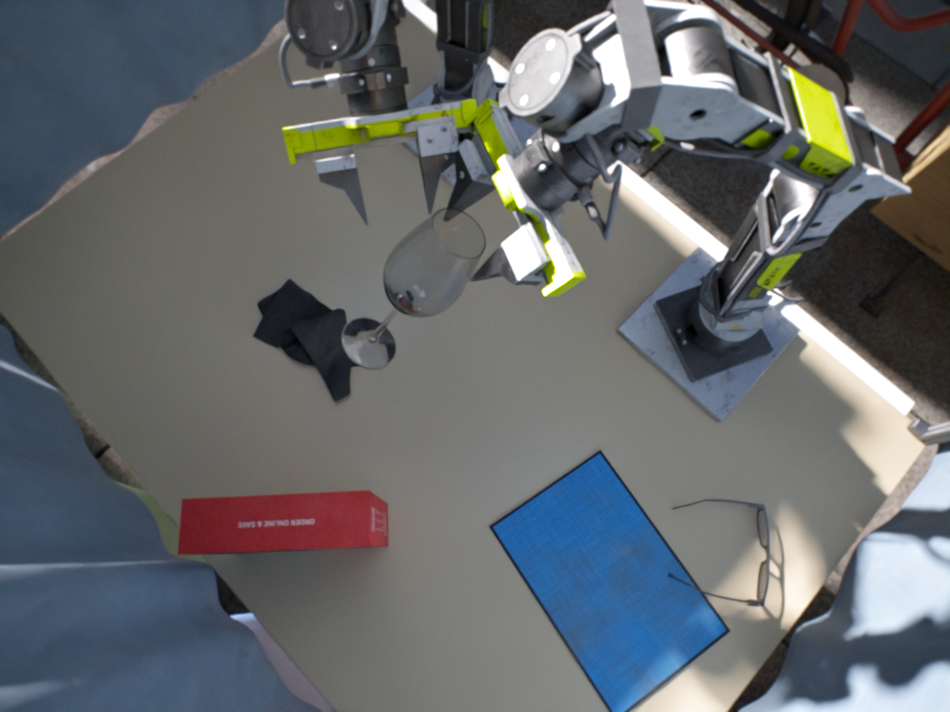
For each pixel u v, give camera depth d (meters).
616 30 0.428
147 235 1.022
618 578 0.872
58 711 0.420
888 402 0.963
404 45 1.153
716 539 0.894
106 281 0.995
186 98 1.101
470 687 0.828
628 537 0.890
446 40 0.858
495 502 0.903
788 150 0.470
